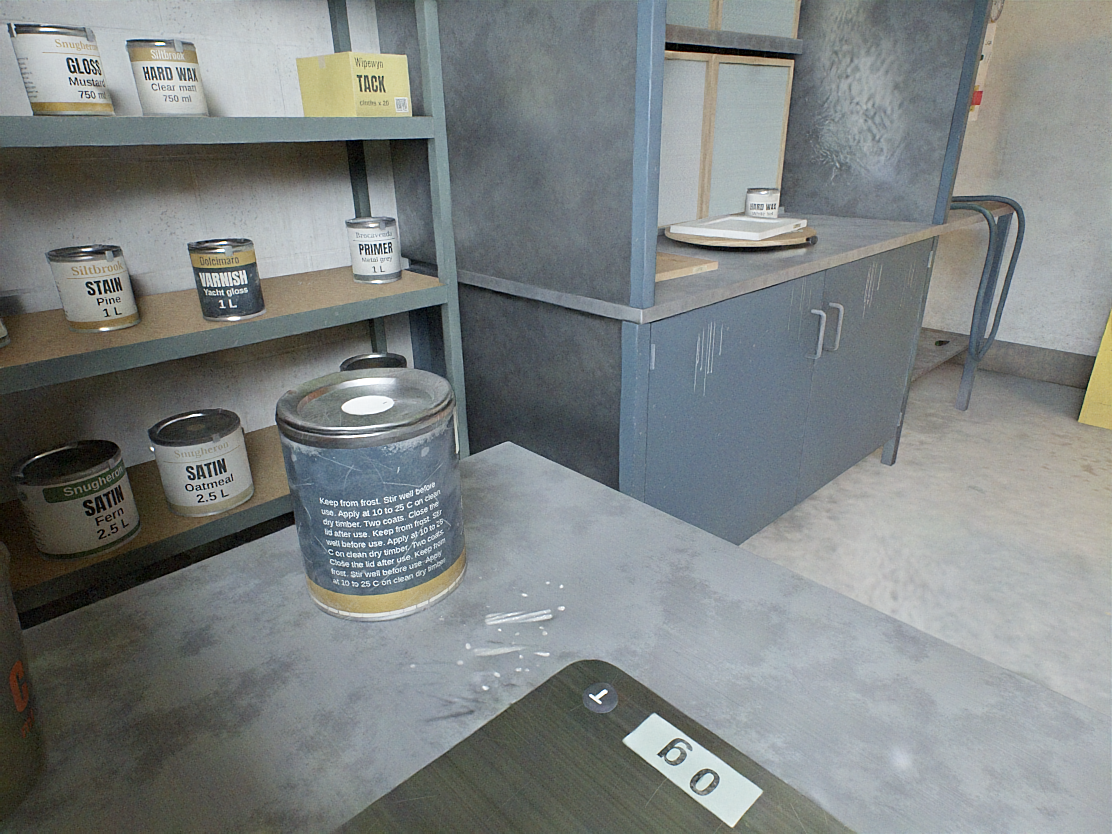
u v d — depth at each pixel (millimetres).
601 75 1238
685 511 1655
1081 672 1630
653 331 1382
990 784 329
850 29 2297
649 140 1204
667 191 2161
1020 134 3181
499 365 1756
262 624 440
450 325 1589
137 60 1181
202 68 1454
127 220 1434
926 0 2127
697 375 1534
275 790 331
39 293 1368
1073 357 3268
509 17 1358
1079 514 2263
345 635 429
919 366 2641
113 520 1236
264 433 1707
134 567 1257
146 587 478
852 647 413
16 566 1208
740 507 1845
